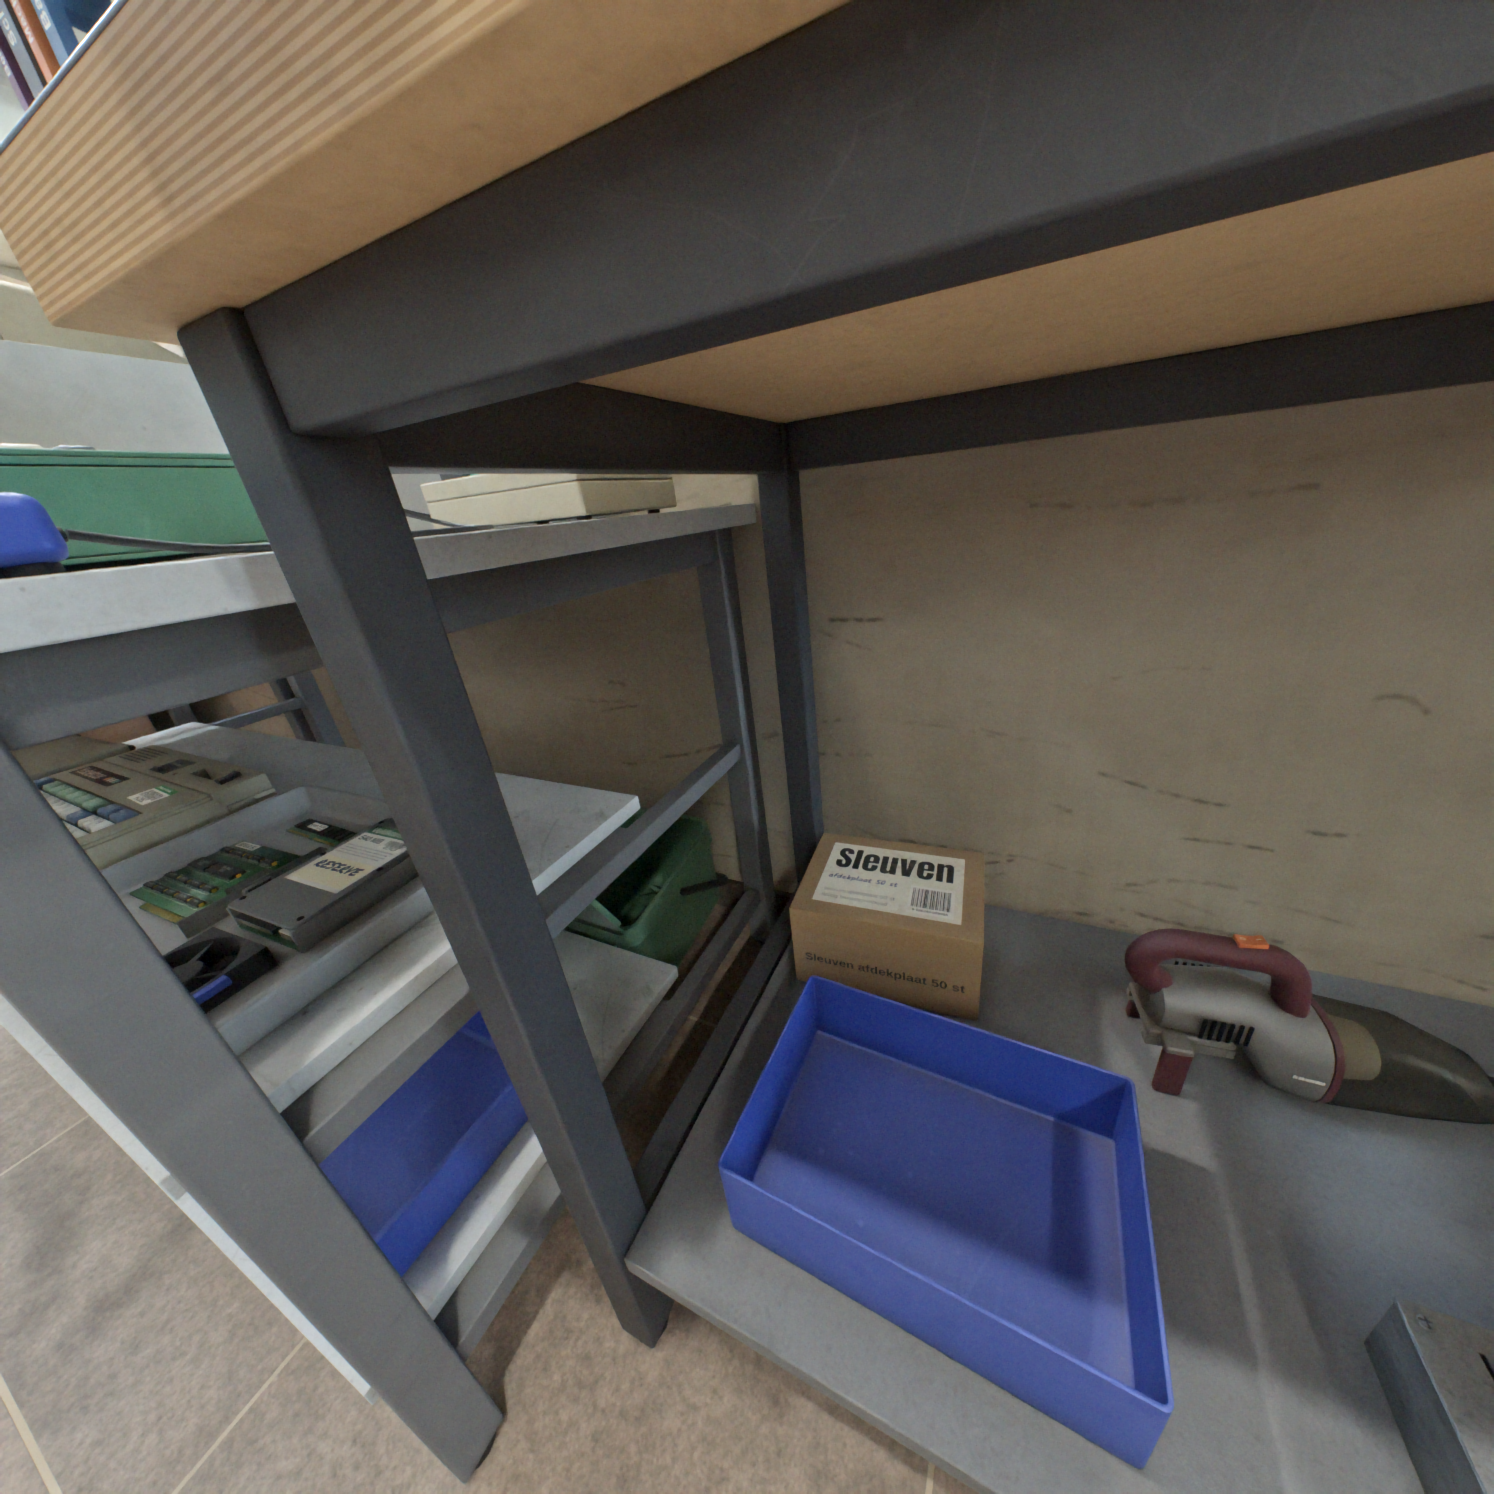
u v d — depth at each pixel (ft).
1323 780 1.913
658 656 2.938
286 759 2.839
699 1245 1.464
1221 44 0.264
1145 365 1.510
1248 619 1.818
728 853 3.337
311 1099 1.129
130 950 0.801
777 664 2.355
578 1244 1.938
